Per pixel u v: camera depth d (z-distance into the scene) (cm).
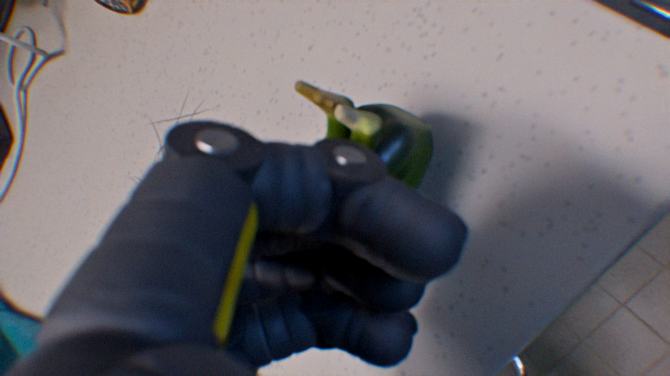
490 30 15.3
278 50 20.9
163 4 26.5
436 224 6.4
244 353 10.3
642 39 12.8
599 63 13.4
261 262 9.5
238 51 22.5
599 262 13.1
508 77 14.9
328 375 18.1
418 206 6.6
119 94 28.6
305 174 6.6
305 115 19.7
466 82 15.7
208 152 6.0
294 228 7.0
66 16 33.5
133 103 27.6
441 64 16.3
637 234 12.7
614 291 85.5
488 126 15.2
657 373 80.9
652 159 12.5
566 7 14.0
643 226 12.6
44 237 33.1
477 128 15.4
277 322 10.4
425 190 16.3
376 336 9.9
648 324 82.2
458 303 15.3
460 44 15.9
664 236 81.7
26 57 37.2
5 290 36.4
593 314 87.1
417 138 13.7
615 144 13.0
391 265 6.8
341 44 18.9
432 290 15.9
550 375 90.7
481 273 15.0
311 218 6.7
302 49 20.1
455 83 15.9
